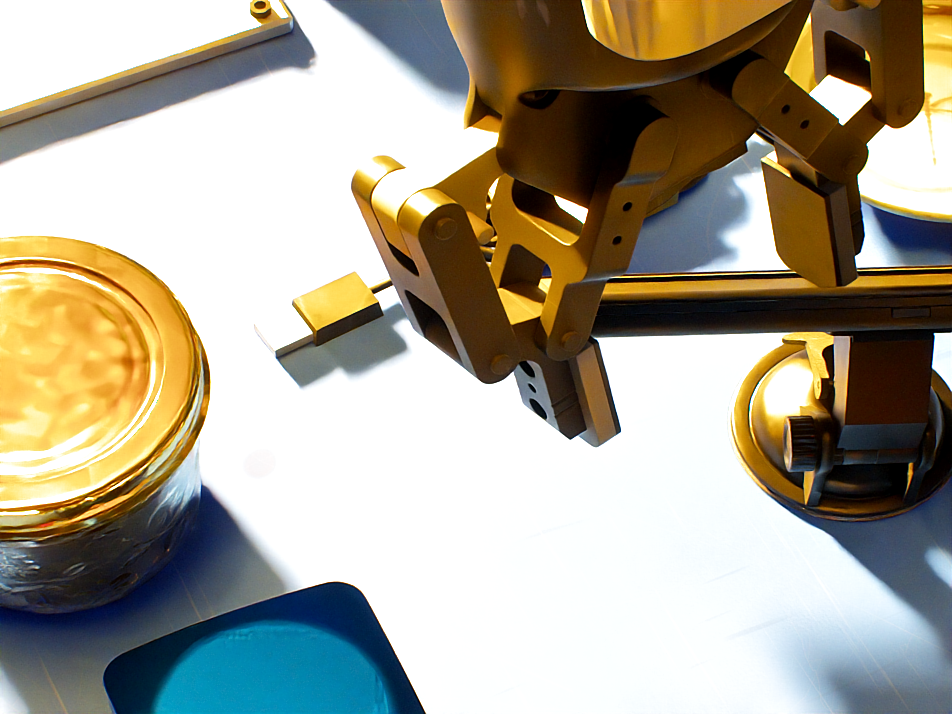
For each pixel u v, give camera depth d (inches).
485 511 26.84
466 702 25.63
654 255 28.68
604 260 21.09
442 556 26.53
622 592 26.35
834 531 26.80
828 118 21.83
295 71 30.02
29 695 25.57
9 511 23.03
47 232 28.68
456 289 20.48
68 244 24.60
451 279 20.38
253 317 28.11
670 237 28.82
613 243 21.09
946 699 25.77
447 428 27.38
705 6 16.63
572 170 20.57
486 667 25.85
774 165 23.31
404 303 21.53
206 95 29.79
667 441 27.36
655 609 26.25
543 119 20.01
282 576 26.37
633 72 19.18
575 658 25.93
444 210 19.86
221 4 30.15
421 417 27.45
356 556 26.51
